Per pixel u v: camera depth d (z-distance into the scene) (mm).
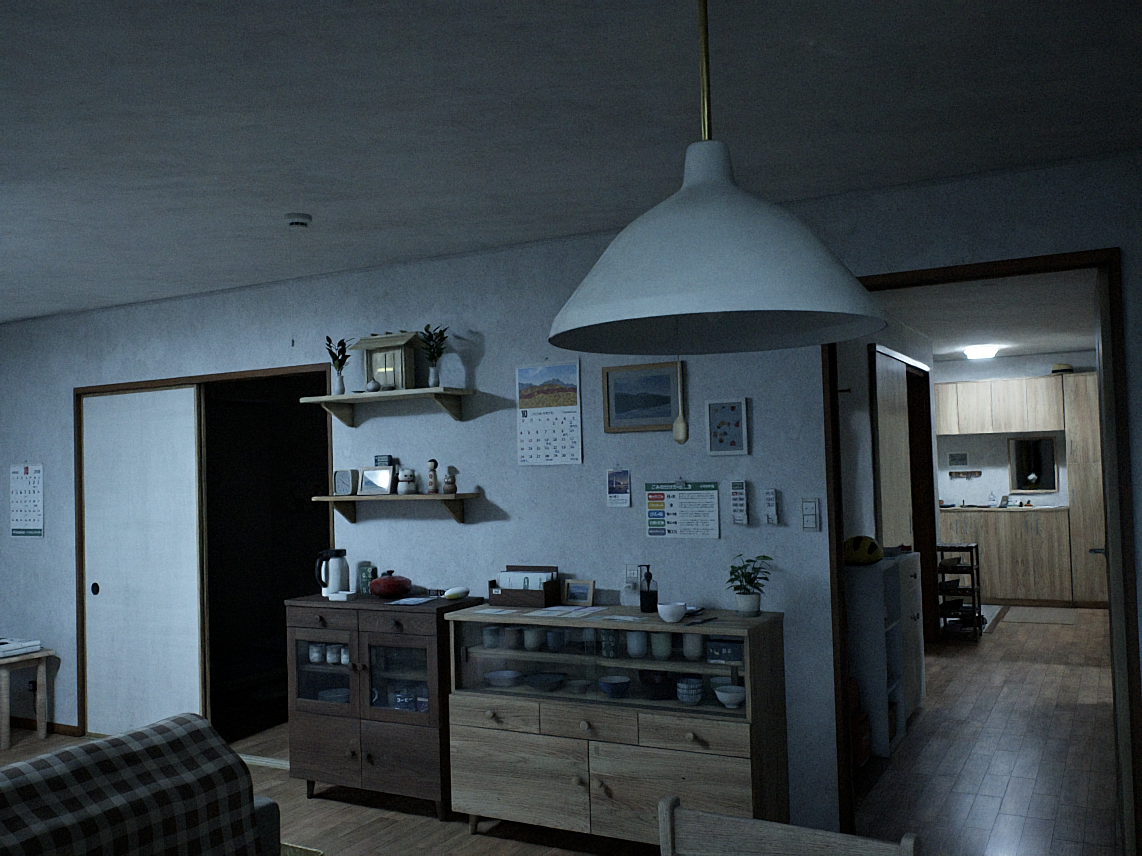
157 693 5457
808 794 3733
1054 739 5087
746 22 2245
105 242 4128
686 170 1190
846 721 3719
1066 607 9391
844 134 3039
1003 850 3681
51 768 2289
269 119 2764
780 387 3809
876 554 5047
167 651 5424
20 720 5967
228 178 3297
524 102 2694
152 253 4354
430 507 4576
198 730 2623
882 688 4881
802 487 3762
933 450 8220
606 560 4147
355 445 4792
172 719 2636
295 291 4990
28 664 5635
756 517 3845
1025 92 2732
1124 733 3349
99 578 5700
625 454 4113
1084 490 9294
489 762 3895
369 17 2164
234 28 2198
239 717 6076
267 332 5076
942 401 9958
